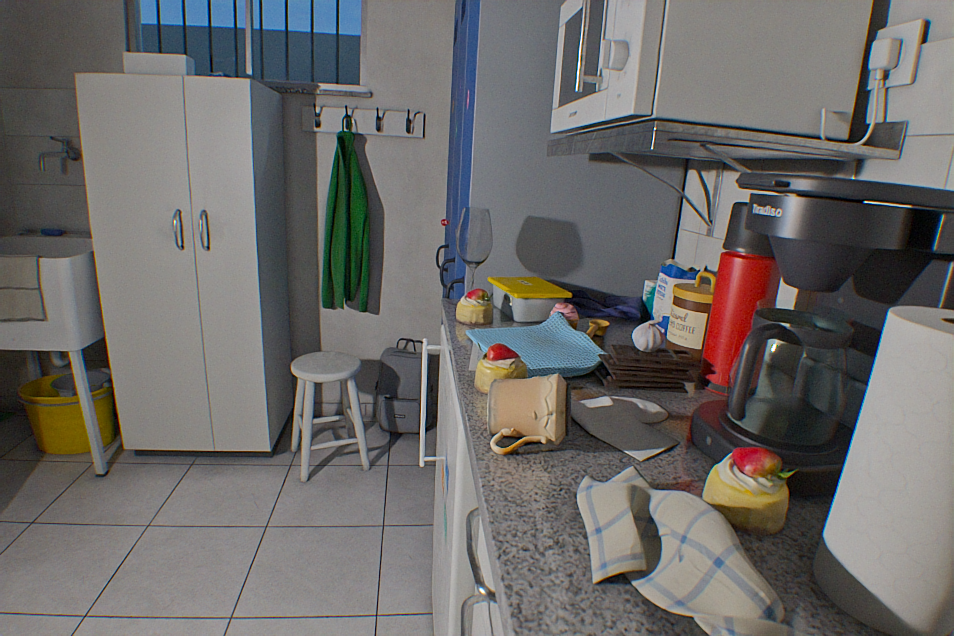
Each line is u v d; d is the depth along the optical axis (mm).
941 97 637
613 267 1359
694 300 922
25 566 1501
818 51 718
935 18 647
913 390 344
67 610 1370
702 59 703
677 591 380
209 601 1464
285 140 2249
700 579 377
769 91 727
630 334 1111
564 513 505
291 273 2418
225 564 1611
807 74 726
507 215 1287
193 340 1985
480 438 639
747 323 776
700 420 633
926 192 460
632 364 806
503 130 1227
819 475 535
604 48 733
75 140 2127
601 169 1282
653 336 807
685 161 1302
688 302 933
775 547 468
